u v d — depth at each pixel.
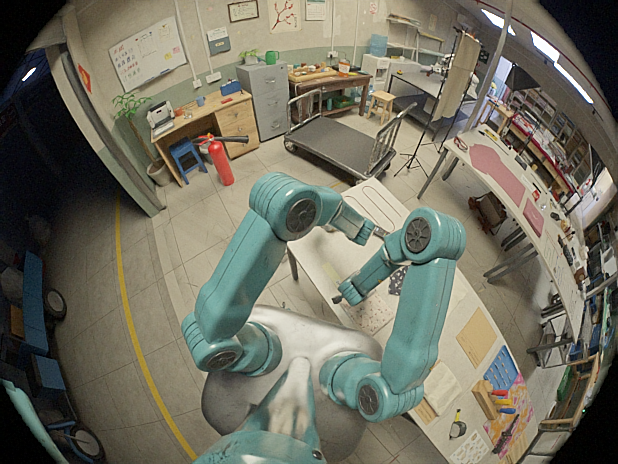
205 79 1.718
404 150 2.410
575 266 0.674
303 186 0.288
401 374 0.266
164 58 1.225
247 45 1.616
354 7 1.555
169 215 1.984
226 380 0.467
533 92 1.948
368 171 1.734
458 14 1.689
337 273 0.870
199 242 1.815
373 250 0.916
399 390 0.264
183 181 2.220
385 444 0.945
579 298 0.563
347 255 0.908
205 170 2.226
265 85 1.819
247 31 1.458
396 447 0.914
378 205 1.036
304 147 1.996
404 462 0.812
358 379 0.364
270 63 1.647
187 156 2.182
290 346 0.518
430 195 2.039
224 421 0.403
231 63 1.721
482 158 1.291
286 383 0.171
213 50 1.454
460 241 0.273
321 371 0.474
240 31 1.422
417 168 2.246
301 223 0.315
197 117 1.618
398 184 2.109
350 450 0.359
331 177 2.155
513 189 1.132
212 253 1.760
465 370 0.611
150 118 1.473
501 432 0.347
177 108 1.627
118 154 1.256
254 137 2.219
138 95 1.365
